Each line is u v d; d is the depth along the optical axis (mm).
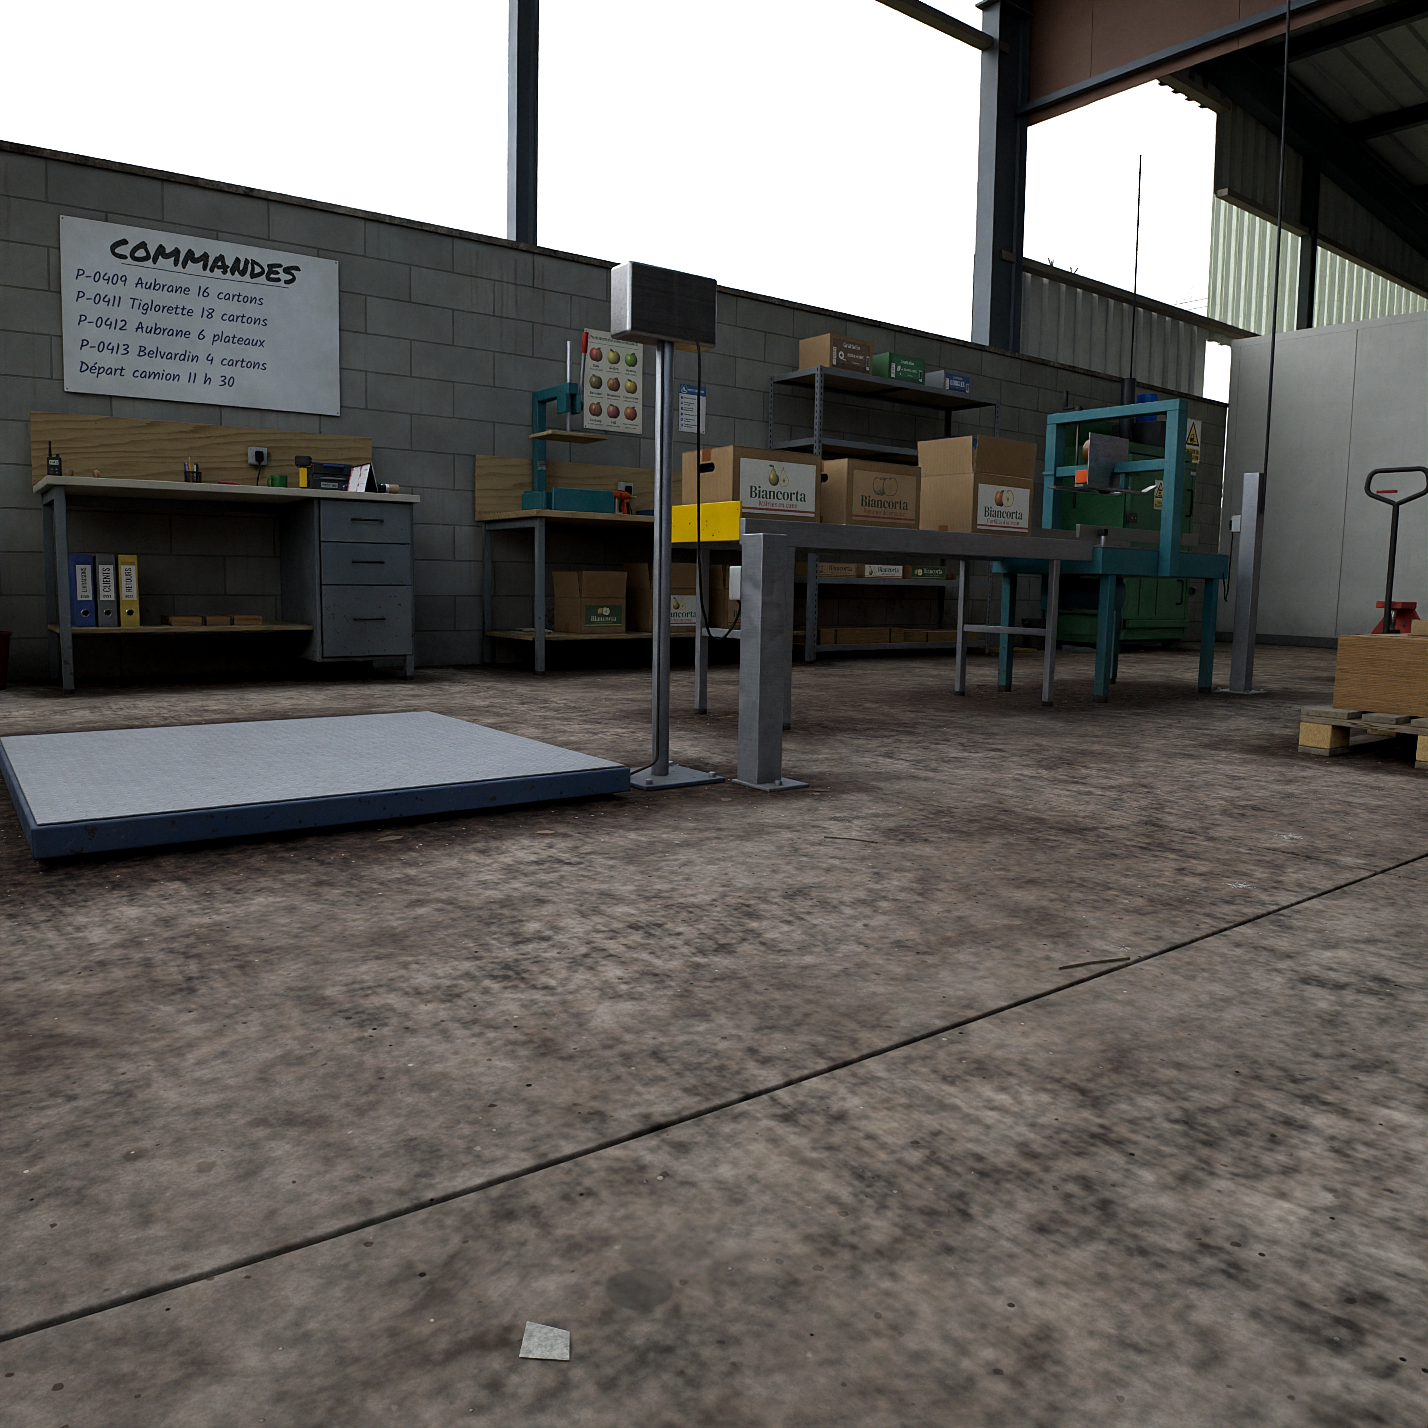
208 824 1950
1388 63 10850
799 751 3254
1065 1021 1251
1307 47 10572
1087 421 5220
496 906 1661
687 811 2377
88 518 5028
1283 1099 1057
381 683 5104
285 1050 1135
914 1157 946
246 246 5286
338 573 5044
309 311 5505
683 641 7172
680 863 1937
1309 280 11857
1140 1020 1255
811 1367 684
